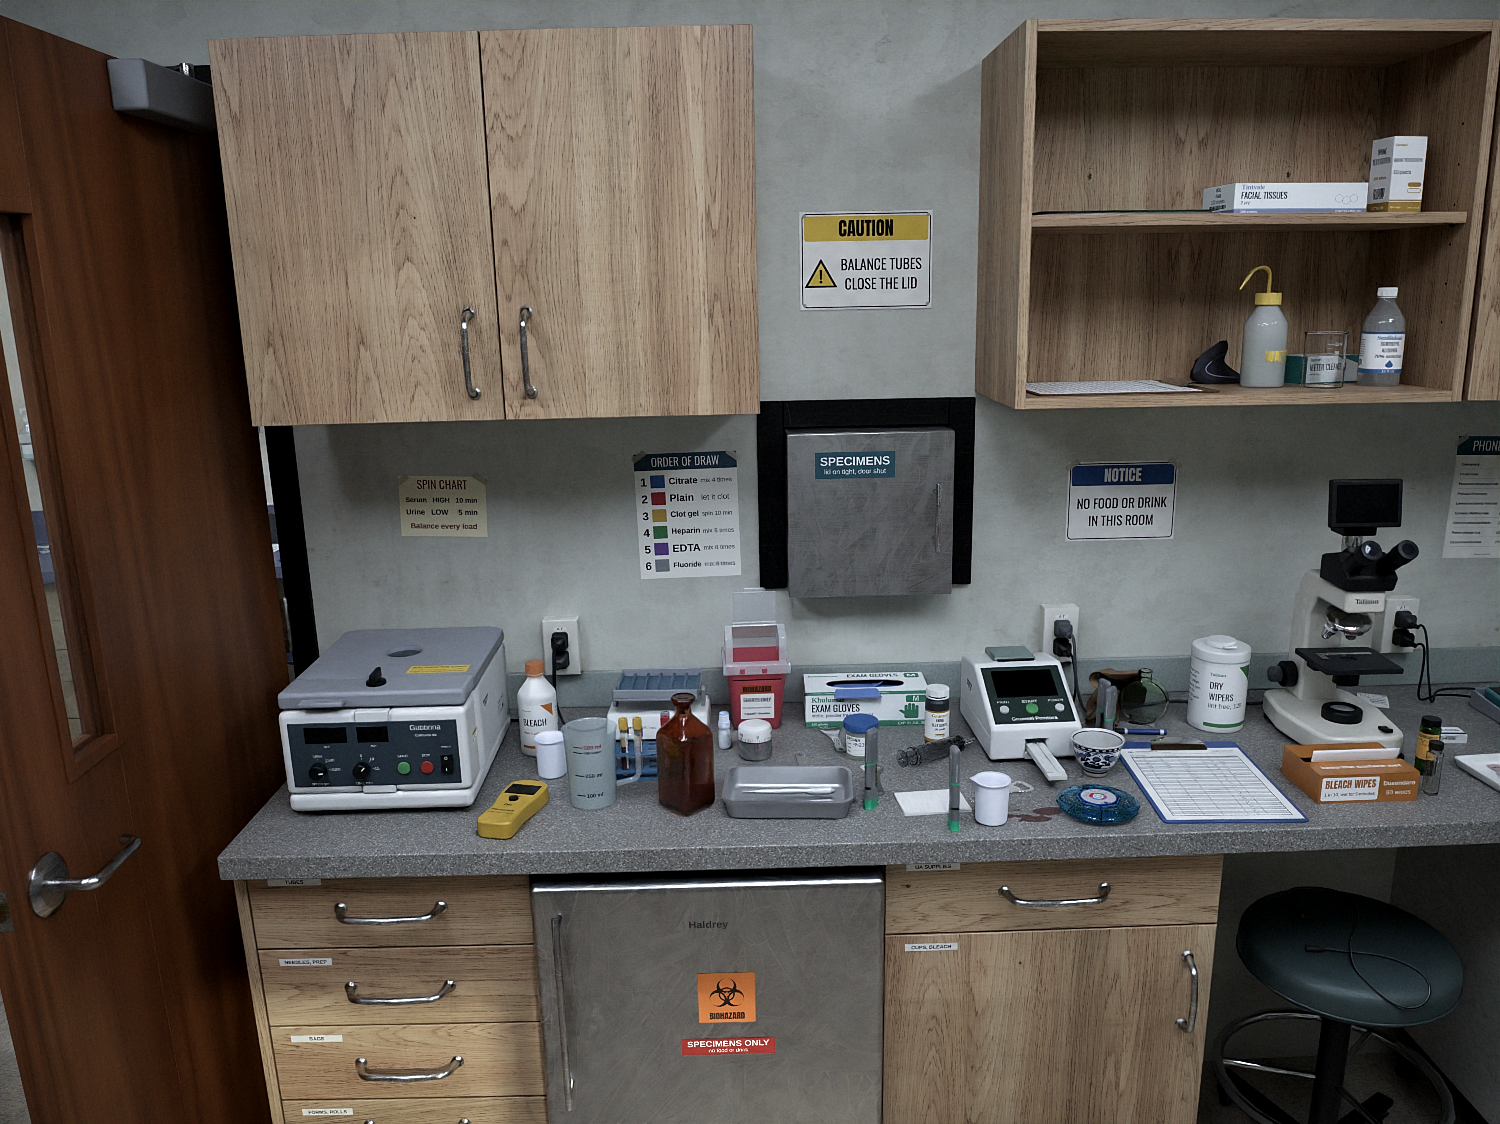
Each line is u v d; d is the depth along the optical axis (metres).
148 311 1.728
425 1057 1.825
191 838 1.825
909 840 1.704
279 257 1.765
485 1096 1.850
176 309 1.817
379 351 1.803
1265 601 2.268
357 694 1.768
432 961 1.782
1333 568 1.940
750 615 2.256
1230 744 2.019
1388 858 2.415
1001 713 1.975
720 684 2.271
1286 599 2.268
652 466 2.179
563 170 1.742
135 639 1.671
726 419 2.161
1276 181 2.052
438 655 1.940
